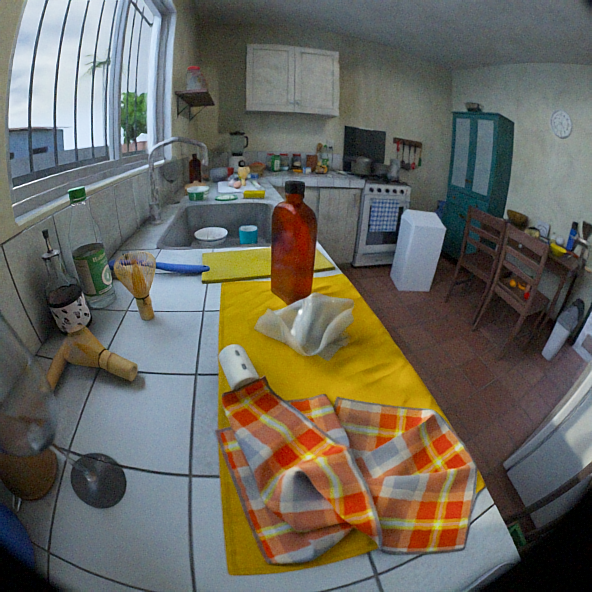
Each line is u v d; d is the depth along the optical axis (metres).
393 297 2.019
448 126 2.574
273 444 0.200
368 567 0.067
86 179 0.560
